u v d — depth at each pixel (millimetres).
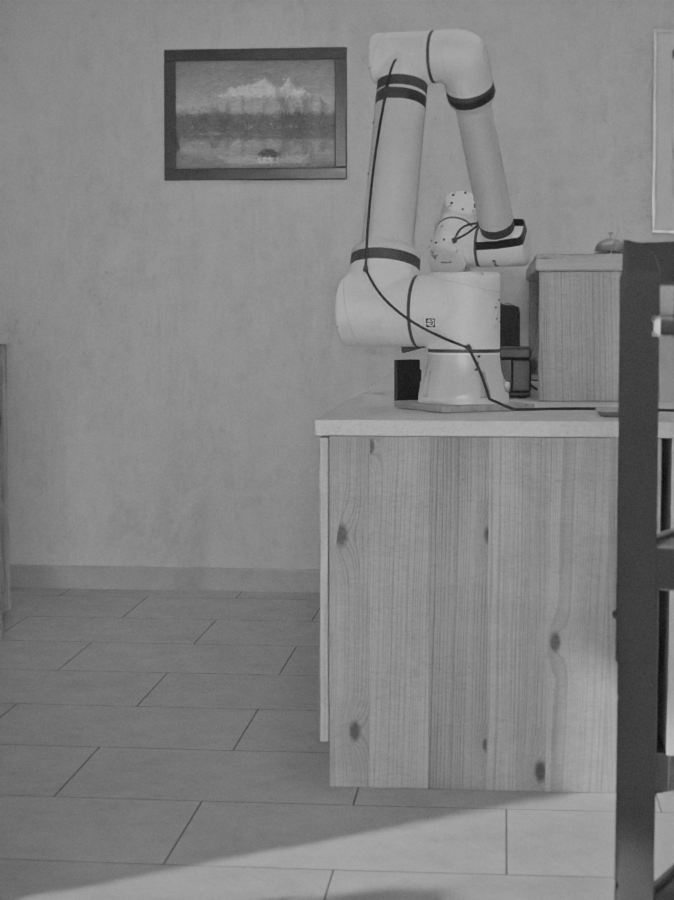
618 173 5815
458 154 5859
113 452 6046
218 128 5915
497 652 3525
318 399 5966
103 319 6014
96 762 3764
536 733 3530
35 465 6075
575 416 3623
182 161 5935
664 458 3622
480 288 3782
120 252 5991
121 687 4507
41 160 5992
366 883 2974
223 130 5914
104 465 6053
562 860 3096
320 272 5932
